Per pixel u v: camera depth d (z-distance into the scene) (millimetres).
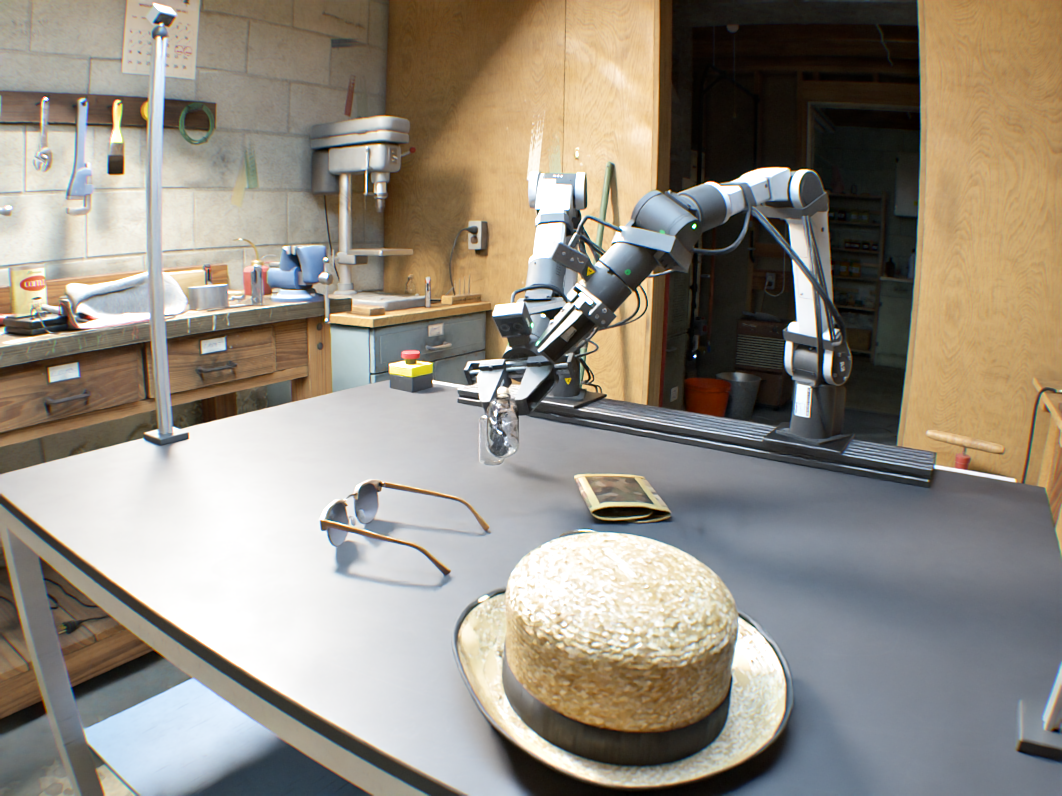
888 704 524
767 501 980
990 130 1800
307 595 700
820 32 3812
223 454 1126
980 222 1875
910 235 6484
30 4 1603
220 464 1077
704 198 898
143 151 2042
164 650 670
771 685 530
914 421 2091
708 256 5140
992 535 844
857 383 5587
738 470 1110
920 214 1968
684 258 888
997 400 1940
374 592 714
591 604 490
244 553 783
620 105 2399
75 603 1661
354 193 2865
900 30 3563
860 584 733
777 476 1084
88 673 1521
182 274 1885
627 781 454
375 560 785
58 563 814
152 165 1077
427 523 890
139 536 805
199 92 2168
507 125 2641
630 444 1238
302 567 759
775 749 483
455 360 2669
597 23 2377
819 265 1004
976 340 1947
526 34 2525
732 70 4669
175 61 2058
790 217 996
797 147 4557
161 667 1715
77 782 1055
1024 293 1842
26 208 1743
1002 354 1910
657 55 2294
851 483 1052
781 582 745
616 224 2495
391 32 2836
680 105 3628
